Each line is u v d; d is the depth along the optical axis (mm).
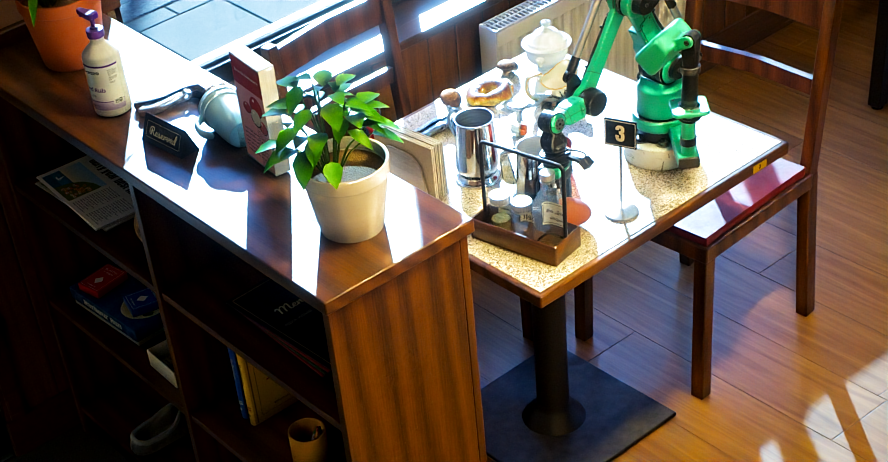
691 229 3510
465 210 3180
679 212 3094
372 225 2615
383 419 2740
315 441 3062
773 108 4731
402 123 3479
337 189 2539
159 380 3385
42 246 3599
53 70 3243
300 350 2859
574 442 3670
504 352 3983
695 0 3705
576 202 3056
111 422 3812
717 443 3633
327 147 2573
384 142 3238
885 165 4426
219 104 2906
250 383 3165
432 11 4186
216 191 2806
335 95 2450
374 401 2704
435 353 2750
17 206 3516
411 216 2670
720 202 3579
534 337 3591
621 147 3015
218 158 2895
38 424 3878
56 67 3229
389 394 2721
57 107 3118
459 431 2892
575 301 3921
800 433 3628
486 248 3068
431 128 3407
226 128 2882
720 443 3632
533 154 3160
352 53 4058
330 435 3179
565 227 2973
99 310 3552
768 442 3616
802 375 3782
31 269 3681
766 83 4847
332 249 2621
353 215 2582
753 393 3752
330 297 2516
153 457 3688
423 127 3417
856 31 5022
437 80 4244
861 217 4250
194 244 3087
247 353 2900
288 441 3180
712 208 3564
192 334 3188
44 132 3470
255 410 3209
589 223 3092
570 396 3764
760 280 4089
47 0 3170
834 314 3946
